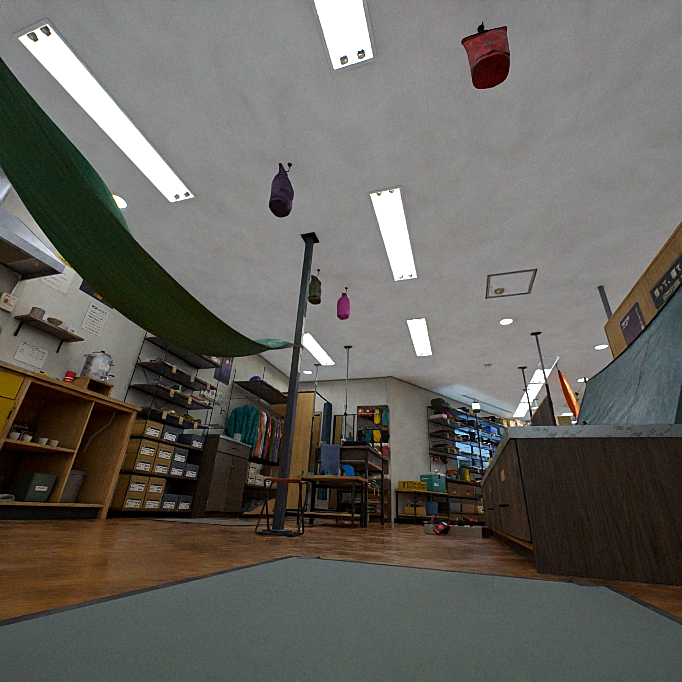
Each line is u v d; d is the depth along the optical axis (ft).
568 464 3.922
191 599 1.898
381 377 22.570
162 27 6.438
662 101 7.161
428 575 3.036
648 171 8.589
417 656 1.296
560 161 8.461
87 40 6.677
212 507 12.760
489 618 1.834
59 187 3.816
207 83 7.261
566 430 4.062
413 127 7.885
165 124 8.094
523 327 15.853
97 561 2.963
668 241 8.545
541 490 3.892
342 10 6.237
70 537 4.575
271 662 1.183
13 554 3.088
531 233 10.631
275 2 6.043
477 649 1.395
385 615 1.791
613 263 11.678
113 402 9.101
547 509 3.804
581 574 3.500
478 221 10.299
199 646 1.283
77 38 6.656
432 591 2.410
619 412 7.158
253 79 7.152
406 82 7.069
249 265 12.704
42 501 7.620
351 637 1.455
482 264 12.041
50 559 2.941
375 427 21.005
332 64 6.833
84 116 8.014
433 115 7.628
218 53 6.768
